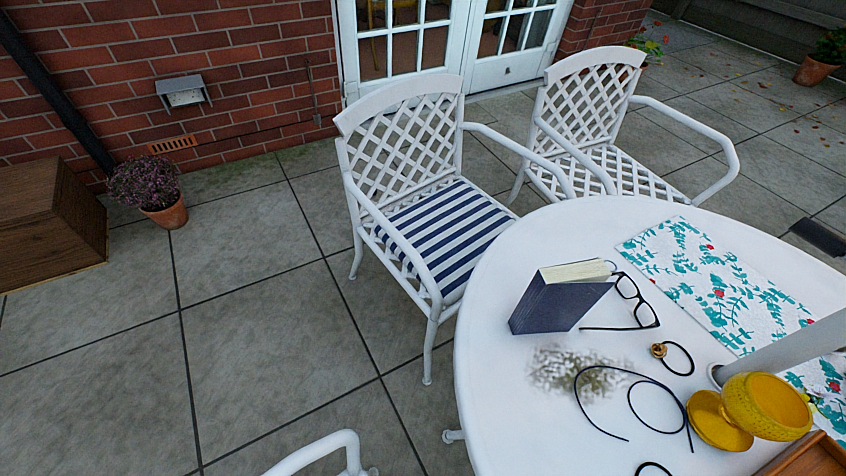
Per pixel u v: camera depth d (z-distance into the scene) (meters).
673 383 0.606
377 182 1.142
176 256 1.572
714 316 0.691
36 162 1.432
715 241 0.823
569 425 0.555
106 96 1.528
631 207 0.891
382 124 2.339
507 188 1.974
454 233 1.128
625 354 0.636
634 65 1.332
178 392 1.206
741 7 3.535
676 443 0.545
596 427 0.553
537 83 2.826
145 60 1.505
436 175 1.309
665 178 2.097
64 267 1.448
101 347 1.293
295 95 1.920
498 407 0.568
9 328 1.325
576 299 0.560
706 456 0.535
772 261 0.796
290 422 1.163
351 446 0.642
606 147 1.570
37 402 1.166
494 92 2.692
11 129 1.454
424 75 1.042
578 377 0.603
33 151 1.541
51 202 1.294
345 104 2.229
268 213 1.767
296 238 1.671
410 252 0.819
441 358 1.324
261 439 1.126
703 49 3.451
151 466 1.068
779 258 0.802
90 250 1.450
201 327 1.361
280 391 1.223
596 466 0.520
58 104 1.410
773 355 0.522
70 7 1.293
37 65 1.311
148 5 1.389
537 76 2.846
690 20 3.928
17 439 1.097
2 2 1.209
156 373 1.243
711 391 0.576
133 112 1.617
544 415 0.563
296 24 1.682
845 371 0.630
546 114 2.515
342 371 1.276
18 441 1.093
